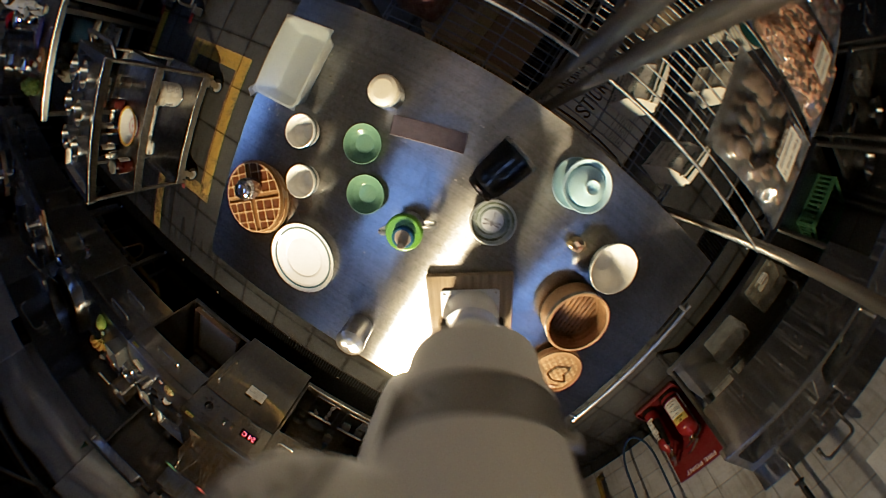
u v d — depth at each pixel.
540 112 0.480
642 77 0.464
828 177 0.600
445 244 0.591
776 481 0.475
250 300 1.779
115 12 1.206
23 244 1.182
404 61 0.488
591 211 0.454
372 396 1.869
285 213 0.612
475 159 0.529
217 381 1.284
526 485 0.051
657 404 1.542
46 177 1.209
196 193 1.590
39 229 1.100
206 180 1.545
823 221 0.735
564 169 0.495
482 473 0.055
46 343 0.985
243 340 1.651
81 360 1.164
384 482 0.059
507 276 0.573
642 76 0.464
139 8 1.014
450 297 0.602
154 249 1.864
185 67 1.155
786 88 0.733
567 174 0.443
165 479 0.949
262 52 1.242
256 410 1.294
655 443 1.440
